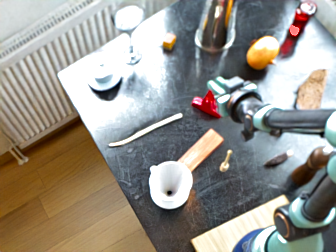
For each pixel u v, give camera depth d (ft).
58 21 4.222
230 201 3.252
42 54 4.484
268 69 3.430
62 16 4.290
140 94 3.658
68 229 6.154
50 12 4.376
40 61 4.588
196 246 3.175
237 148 3.337
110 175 6.194
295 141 3.240
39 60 4.564
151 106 3.606
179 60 3.645
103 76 3.556
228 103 2.411
